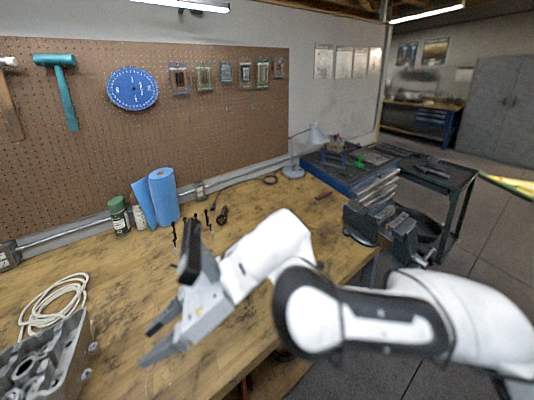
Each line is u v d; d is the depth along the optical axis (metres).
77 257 0.771
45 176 0.745
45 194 0.756
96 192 0.843
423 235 1.518
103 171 0.841
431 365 0.996
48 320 0.566
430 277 0.320
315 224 0.894
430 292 0.289
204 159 1.078
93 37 0.751
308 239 0.374
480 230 1.795
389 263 1.522
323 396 0.913
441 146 3.693
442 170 1.435
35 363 0.401
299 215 0.953
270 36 1.162
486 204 2.125
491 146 3.077
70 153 0.770
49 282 0.680
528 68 2.666
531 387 0.249
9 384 0.390
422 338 0.244
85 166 0.804
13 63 0.611
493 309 0.280
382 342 0.239
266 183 1.221
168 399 0.425
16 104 0.668
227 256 0.331
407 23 4.214
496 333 0.264
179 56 0.905
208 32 0.971
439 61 3.825
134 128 0.869
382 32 1.764
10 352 0.423
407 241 0.643
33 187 0.734
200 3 0.730
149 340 0.521
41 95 0.695
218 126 1.082
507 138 2.920
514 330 0.265
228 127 1.116
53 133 0.732
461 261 1.518
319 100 1.507
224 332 0.532
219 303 0.321
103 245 0.822
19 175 0.708
